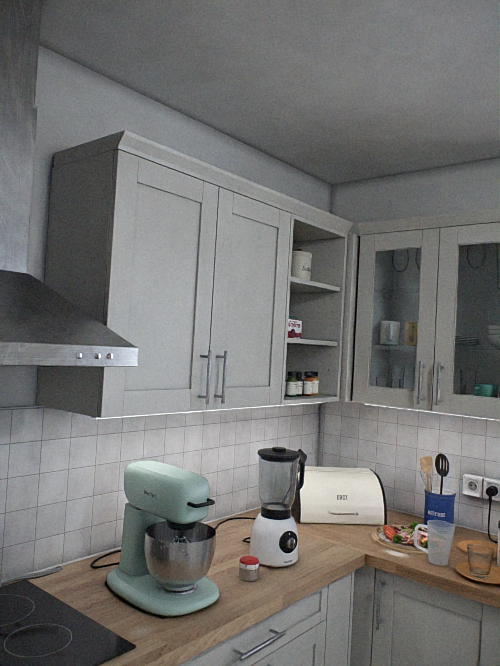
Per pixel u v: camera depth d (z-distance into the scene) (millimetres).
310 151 2475
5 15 1380
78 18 1543
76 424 1813
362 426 2755
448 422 2488
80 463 1827
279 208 2080
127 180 1549
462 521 2424
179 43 1643
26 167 1425
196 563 1515
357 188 2864
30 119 1430
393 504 2629
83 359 1282
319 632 1887
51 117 1732
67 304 1402
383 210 2763
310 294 2540
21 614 1445
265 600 1616
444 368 2188
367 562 2032
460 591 1818
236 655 1574
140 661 1274
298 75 1795
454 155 2426
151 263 1630
